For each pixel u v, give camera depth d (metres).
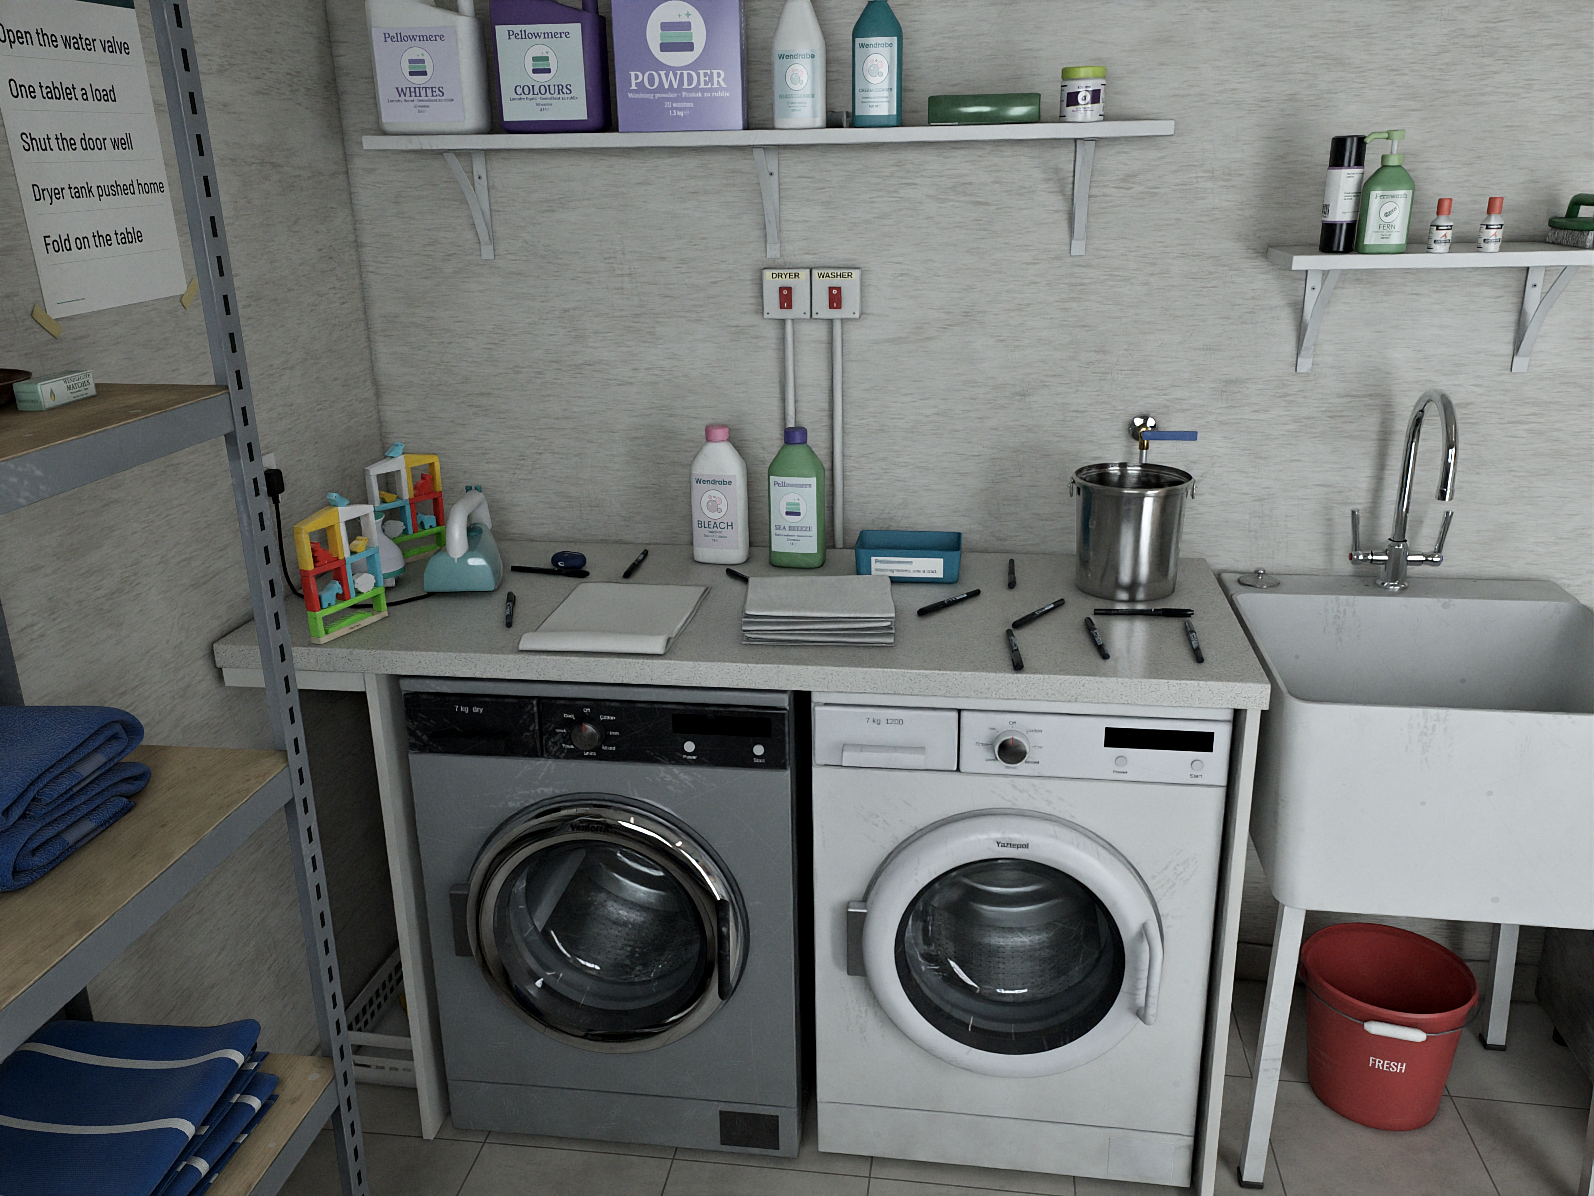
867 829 1.973
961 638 1.946
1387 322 2.213
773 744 1.923
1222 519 2.358
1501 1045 2.427
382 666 1.950
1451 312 2.195
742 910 2.037
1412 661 2.253
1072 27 2.137
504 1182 2.154
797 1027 2.114
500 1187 2.144
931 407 2.368
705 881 1.969
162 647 1.886
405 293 2.441
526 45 2.071
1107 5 2.120
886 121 2.028
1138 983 1.936
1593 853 1.835
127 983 1.838
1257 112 2.139
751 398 2.410
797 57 2.019
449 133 2.141
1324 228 2.034
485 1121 2.237
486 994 2.149
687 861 1.962
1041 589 2.157
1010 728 1.882
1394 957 2.367
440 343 2.462
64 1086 1.495
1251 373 2.270
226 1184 1.456
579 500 2.524
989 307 2.297
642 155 2.299
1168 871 1.923
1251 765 1.820
